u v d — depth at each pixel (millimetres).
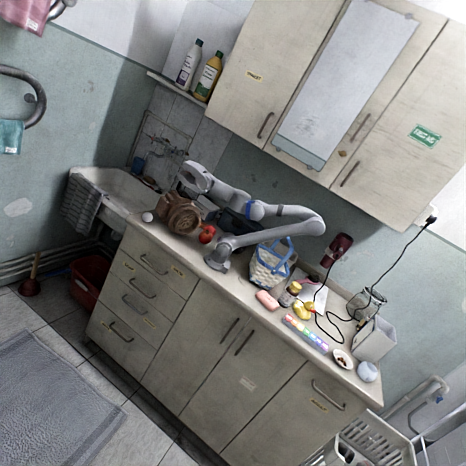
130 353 1375
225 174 1596
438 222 1255
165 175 1742
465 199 1198
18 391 1220
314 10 933
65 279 1834
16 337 1396
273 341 1047
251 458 1222
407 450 1332
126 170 1742
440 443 1359
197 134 1598
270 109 1058
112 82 1388
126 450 1232
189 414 1310
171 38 1520
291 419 1095
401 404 1471
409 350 1425
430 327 1363
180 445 1346
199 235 1236
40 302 1619
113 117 1520
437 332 1356
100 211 1433
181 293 1166
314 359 977
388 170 954
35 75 1096
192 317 1172
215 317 1126
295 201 1478
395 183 955
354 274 1445
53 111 1237
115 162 1737
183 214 1138
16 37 979
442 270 1290
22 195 1358
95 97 1362
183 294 1163
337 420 1018
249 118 1096
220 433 1260
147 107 1679
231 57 1070
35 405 1207
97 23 1168
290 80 1009
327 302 1353
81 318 1656
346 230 1412
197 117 1575
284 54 997
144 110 1674
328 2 913
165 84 1452
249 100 1080
